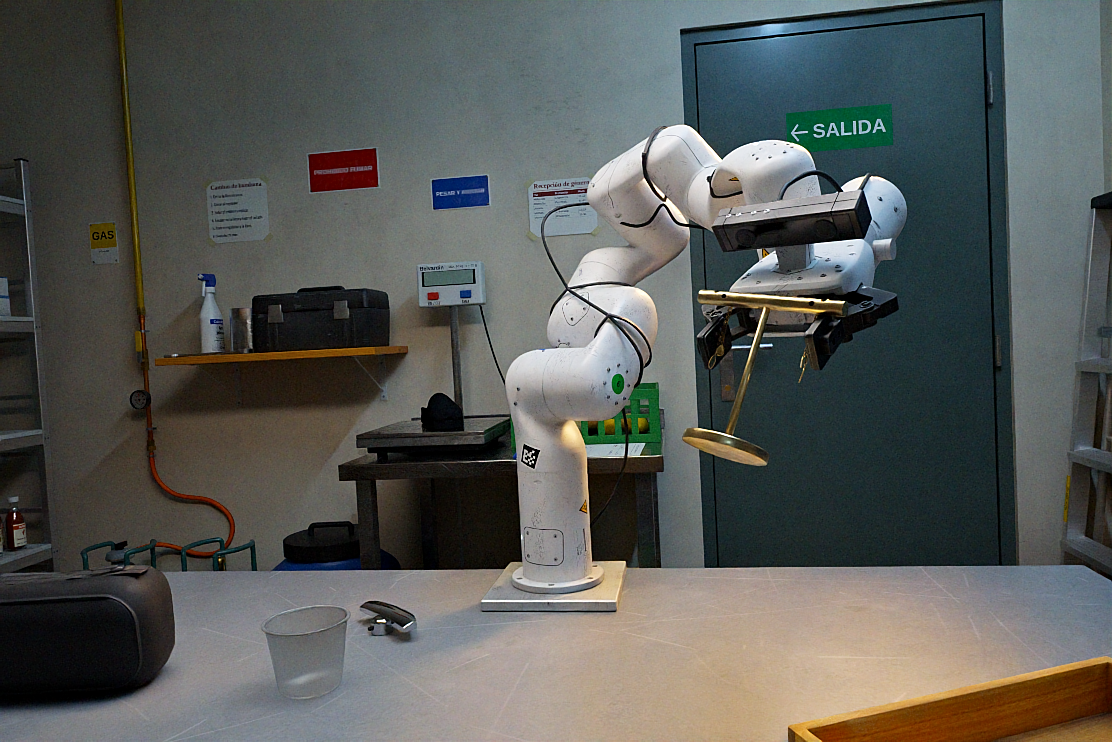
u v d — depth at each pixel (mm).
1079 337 2218
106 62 2600
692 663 806
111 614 783
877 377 2326
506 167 2427
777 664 793
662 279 2376
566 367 980
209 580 1205
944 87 2262
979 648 806
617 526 2430
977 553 2309
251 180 2545
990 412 2286
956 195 2271
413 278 2486
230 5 2529
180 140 2576
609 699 735
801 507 2374
